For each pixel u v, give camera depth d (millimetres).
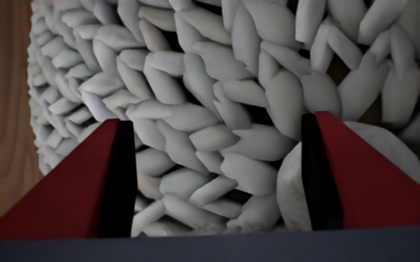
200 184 174
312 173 127
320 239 68
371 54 159
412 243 67
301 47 163
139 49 176
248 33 164
